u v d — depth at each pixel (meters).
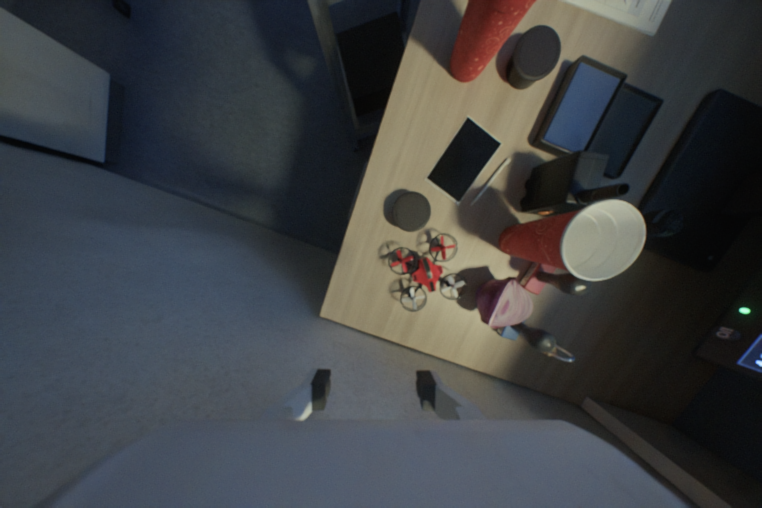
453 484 0.053
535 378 0.310
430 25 0.222
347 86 0.750
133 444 0.060
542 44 0.205
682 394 0.310
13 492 0.078
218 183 0.972
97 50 0.870
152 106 0.910
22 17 0.851
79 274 0.206
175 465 0.055
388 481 0.053
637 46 0.222
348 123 0.706
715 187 0.238
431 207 0.261
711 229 0.248
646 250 0.267
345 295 0.288
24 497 0.078
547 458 0.060
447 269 0.277
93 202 0.428
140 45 0.863
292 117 0.908
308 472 0.055
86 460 0.092
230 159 0.949
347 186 0.964
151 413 0.117
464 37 0.186
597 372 0.305
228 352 0.179
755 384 0.270
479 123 0.240
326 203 0.982
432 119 0.240
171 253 0.328
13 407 0.100
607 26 0.219
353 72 0.655
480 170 0.249
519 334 0.295
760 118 0.223
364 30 0.632
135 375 0.134
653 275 0.273
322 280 0.476
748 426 0.265
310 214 0.994
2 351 0.120
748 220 0.245
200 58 0.868
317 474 0.054
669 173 0.237
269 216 1.000
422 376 0.113
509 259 0.273
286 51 0.857
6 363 0.116
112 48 0.867
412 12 0.821
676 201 0.243
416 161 0.250
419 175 0.253
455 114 0.239
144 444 0.061
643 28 0.217
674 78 0.227
